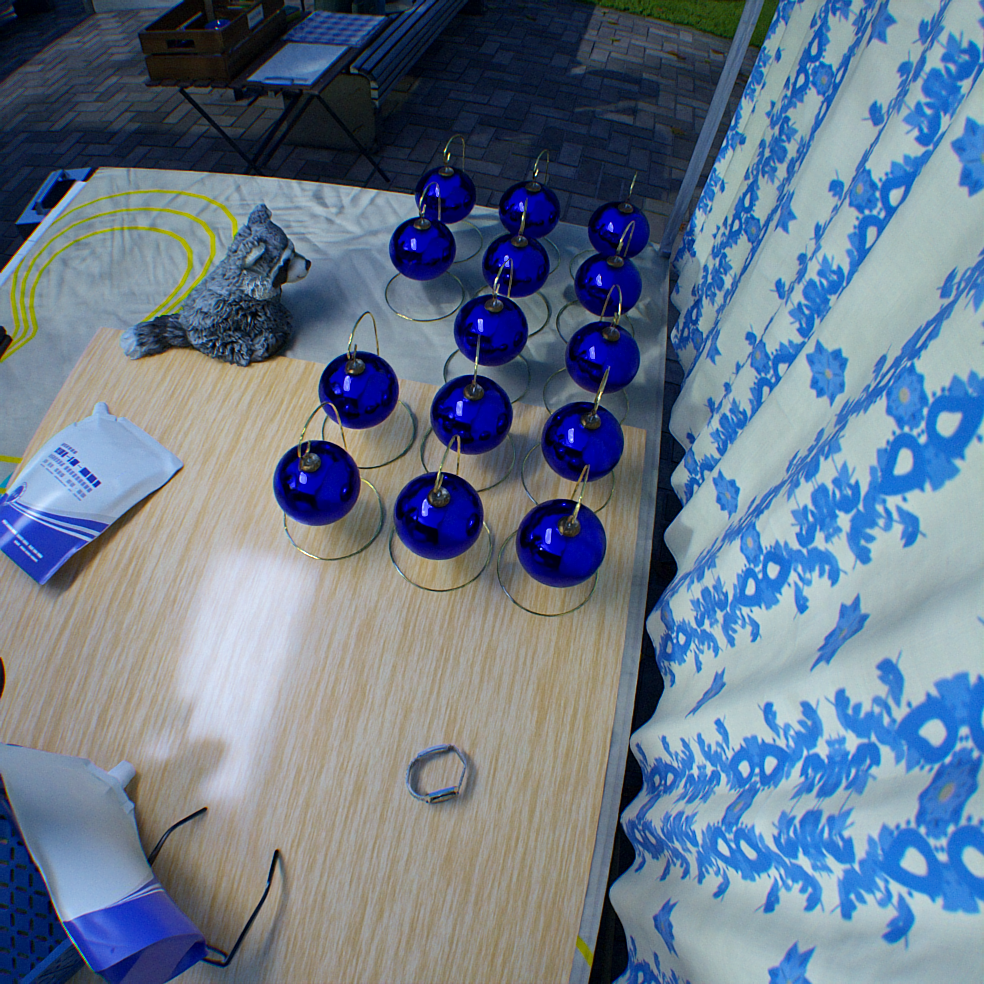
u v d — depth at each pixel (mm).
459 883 618
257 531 789
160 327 870
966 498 284
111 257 1006
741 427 683
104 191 1097
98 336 915
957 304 284
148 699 674
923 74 329
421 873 619
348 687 710
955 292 301
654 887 532
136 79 2854
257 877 597
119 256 1008
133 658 694
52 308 941
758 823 370
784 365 584
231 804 632
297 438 858
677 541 804
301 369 913
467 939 589
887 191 400
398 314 978
